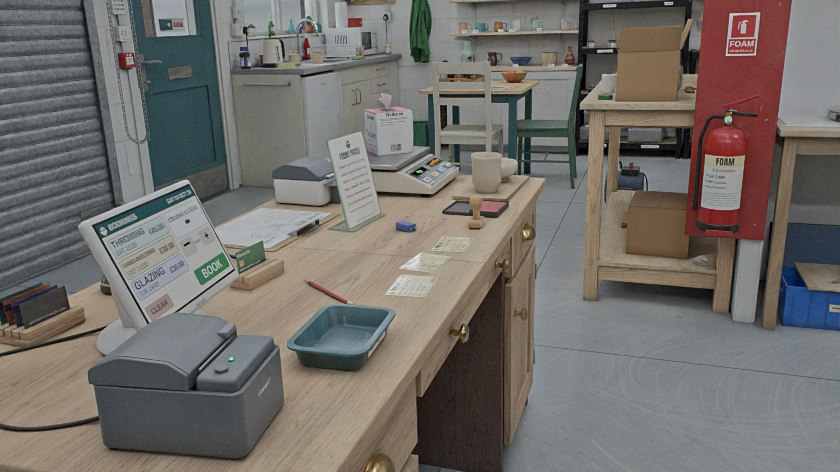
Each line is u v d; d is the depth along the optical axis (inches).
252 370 32.09
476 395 75.71
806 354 103.43
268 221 68.62
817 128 102.94
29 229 145.39
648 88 114.00
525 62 256.92
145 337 32.75
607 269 122.93
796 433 84.38
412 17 269.37
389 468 36.81
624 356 104.31
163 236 42.27
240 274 51.79
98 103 161.33
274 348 34.49
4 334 43.84
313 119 212.70
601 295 127.17
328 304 48.44
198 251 44.80
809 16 117.18
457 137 197.28
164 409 31.10
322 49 268.61
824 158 123.06
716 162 102.48
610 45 241.51
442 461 79.46
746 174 107.66
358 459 32.85
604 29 254.53
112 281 37.70
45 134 147.63
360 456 33.06
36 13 143.84
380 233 64.31
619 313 119.31
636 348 106.69
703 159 104.80
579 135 265.93
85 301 50.39
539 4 259.25
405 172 76.81
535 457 81.09
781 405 90.37
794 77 120.15
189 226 44.92
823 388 94.14
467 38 270.95
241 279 51.42
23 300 44.18
